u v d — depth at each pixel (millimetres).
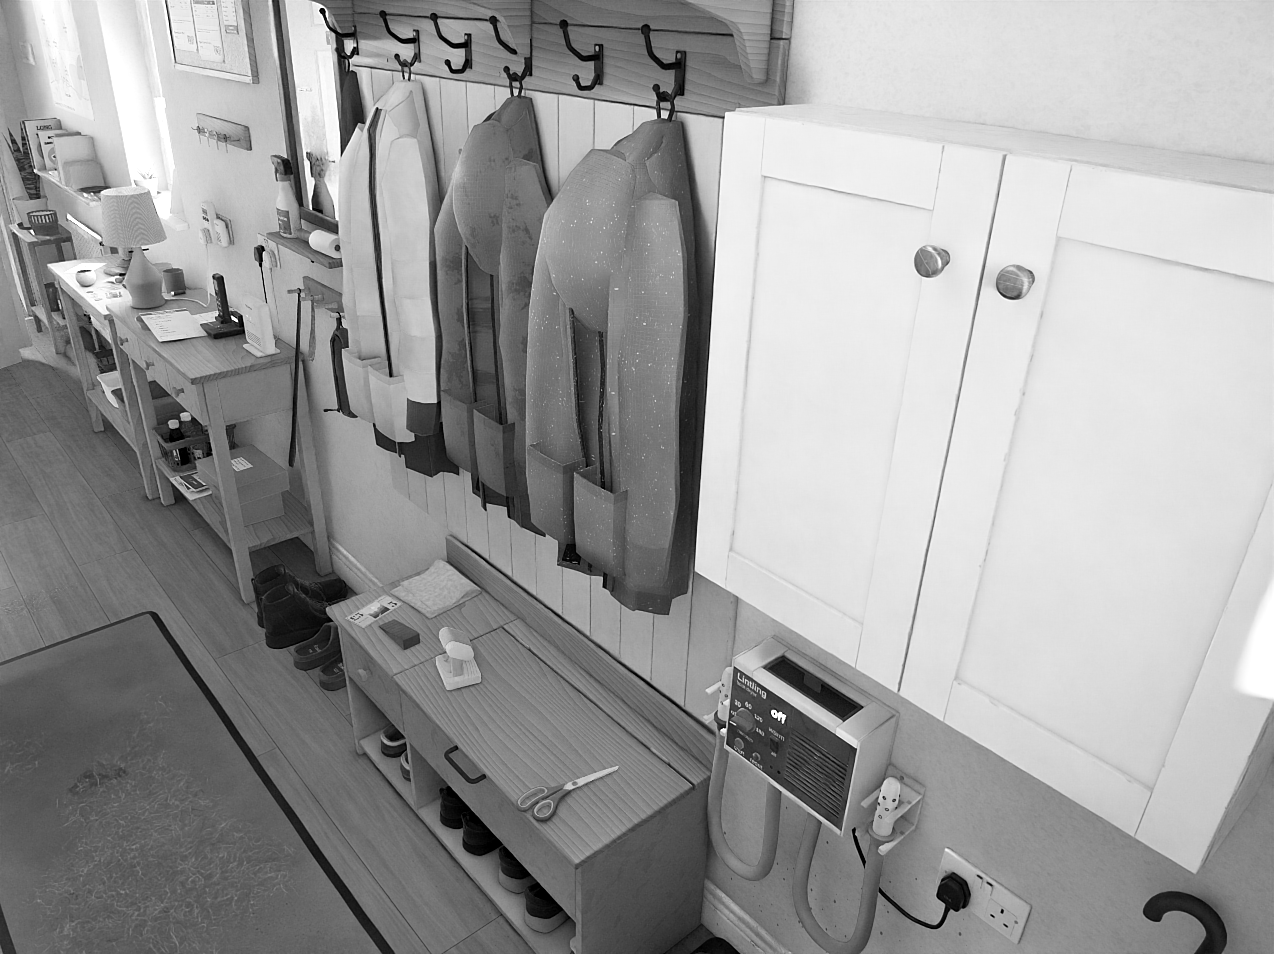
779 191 1101
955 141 932
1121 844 1205
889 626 1157
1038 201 866
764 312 1174
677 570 1610
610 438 1499
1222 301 779
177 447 3363
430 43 1847
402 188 1833
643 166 1337
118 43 3629
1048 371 915
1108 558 922
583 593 2007
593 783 1767
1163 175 797
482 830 2089
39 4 4220
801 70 1239
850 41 1171
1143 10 914
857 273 1052
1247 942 1108
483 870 2083
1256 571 812
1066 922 1308
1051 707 1021
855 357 1088
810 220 1080
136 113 3763
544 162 1681
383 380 2015
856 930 1555
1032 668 1026
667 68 1350
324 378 2827
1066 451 924
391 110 1859
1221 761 884
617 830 1668
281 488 3112
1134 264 824
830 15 1181
